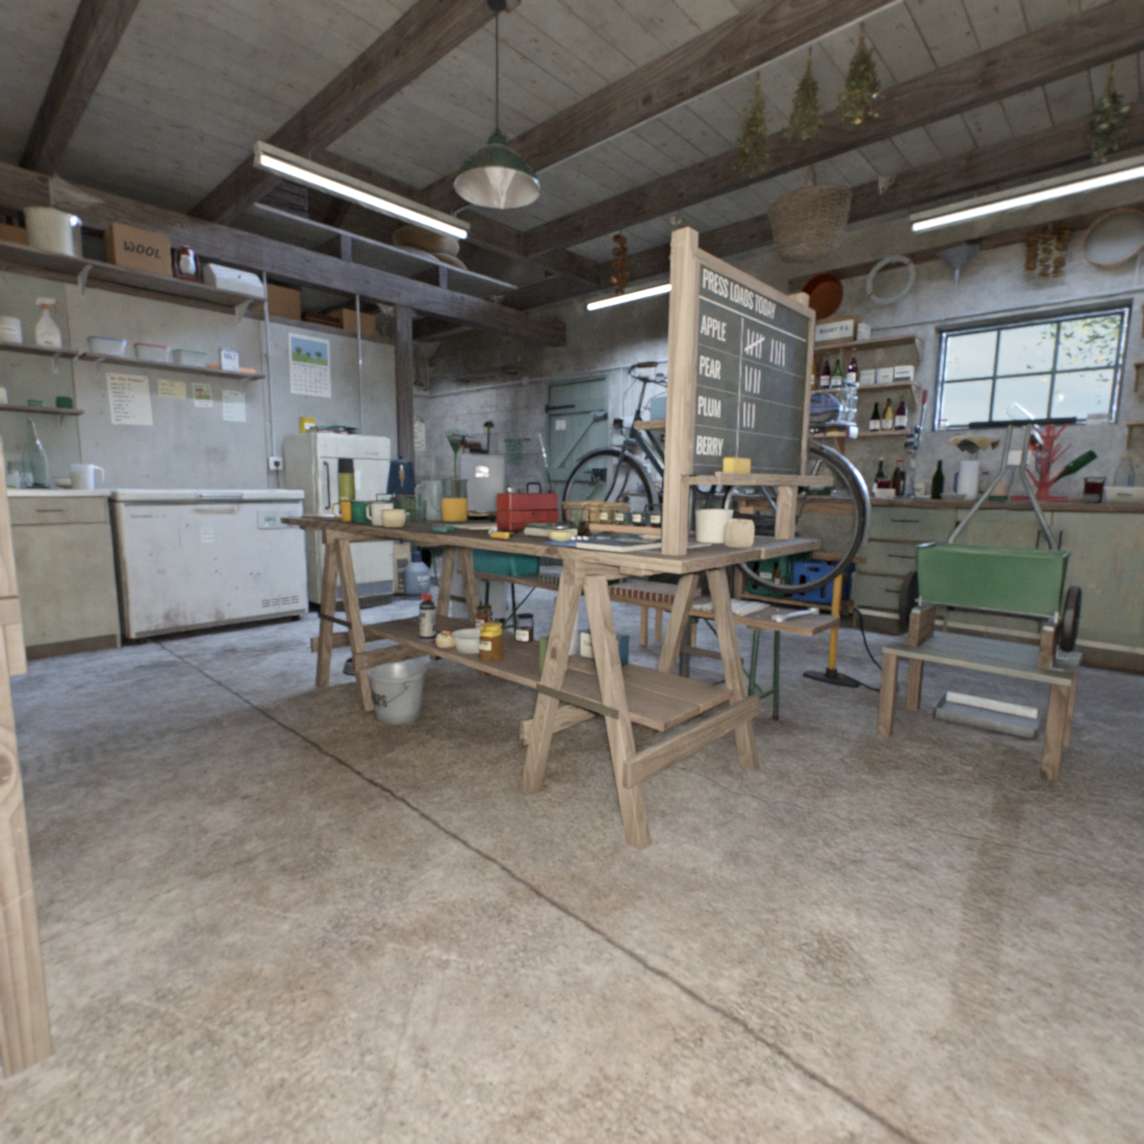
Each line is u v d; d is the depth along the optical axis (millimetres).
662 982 1151
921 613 2270
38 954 962
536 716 1782
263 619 4108
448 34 2273
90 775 1926
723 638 2034
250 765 2006
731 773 1989
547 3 2358
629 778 1535
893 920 1323
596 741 2224
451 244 5697
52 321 3369
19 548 3021
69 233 3284
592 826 1672
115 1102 918
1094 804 1820
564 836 1623
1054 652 2083
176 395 3947
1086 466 3671
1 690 899
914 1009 1098
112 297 3663
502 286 5757
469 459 3732
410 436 5173
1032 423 2339
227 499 3656
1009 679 3003
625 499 5504
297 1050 1005
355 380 4815
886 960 1211
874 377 4276
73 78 2550
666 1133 883
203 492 3555
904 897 1398
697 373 1374
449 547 3025
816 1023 1067
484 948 1230
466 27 2237
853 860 1534
